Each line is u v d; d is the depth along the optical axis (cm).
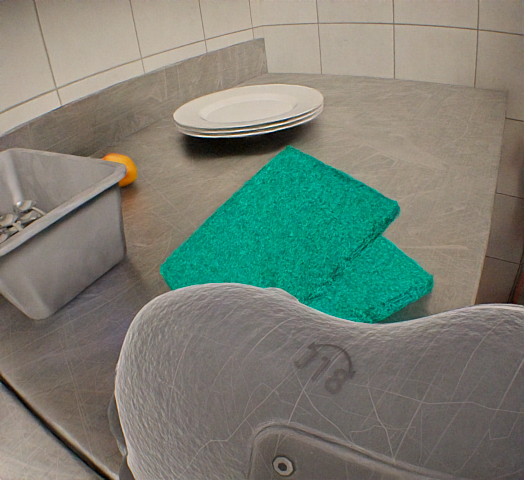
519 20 69.1
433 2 77.1
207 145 62.2
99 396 25.3
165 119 78.5
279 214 29.1
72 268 32.9
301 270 25.5
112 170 35.4
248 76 99.9
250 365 5.4
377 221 25.0
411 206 41.0
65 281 32.6
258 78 101.3
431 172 47.1
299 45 100.6
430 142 55.0
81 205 31.6
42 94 57.0
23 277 28.6
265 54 103.8
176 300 6.6
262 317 5.8
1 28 47.4
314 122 66.1
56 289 31.9
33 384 26.3
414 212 40.0
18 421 23.5
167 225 43.1
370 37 89.7
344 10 88.9
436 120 62.8
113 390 25.6
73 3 56.2
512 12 69.0
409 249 35.1
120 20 65.4
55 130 59.2
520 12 68.0
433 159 50.1
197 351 5.8
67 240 31.4
